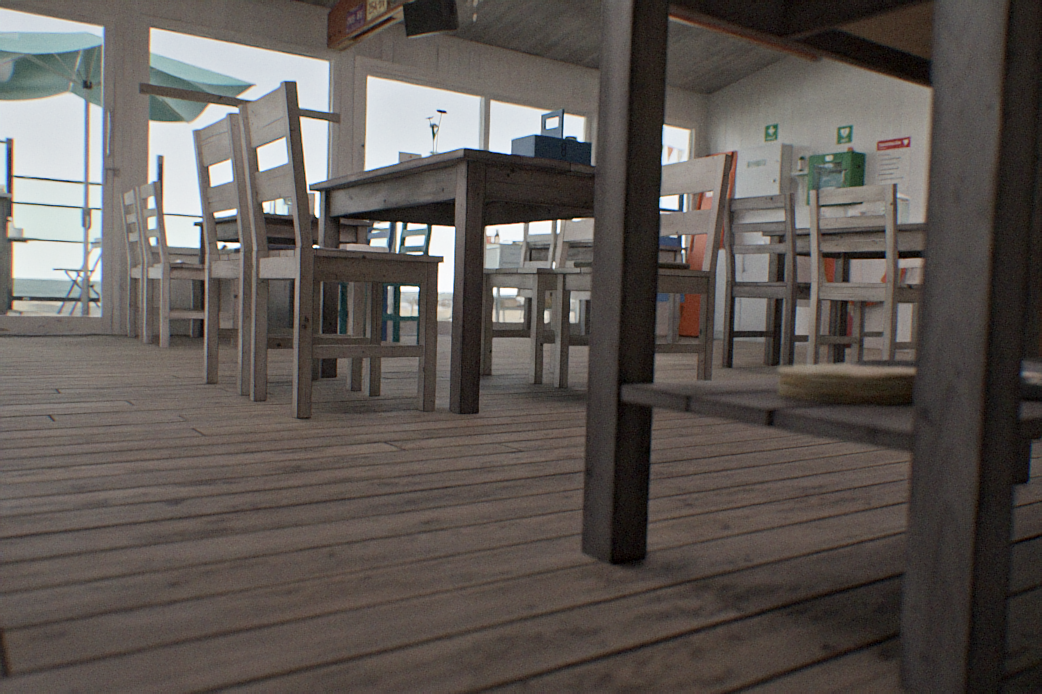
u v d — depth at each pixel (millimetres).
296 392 2314
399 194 2855
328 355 2360
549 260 6750
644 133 1123
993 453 750
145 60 5671
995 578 765
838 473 1811
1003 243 738
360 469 1689
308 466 1701
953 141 758
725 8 1223
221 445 1894
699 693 776
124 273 5664
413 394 2939
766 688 791
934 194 772
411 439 2053
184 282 5881
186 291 5892
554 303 3932
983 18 736
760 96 8089
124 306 5677
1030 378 1338
